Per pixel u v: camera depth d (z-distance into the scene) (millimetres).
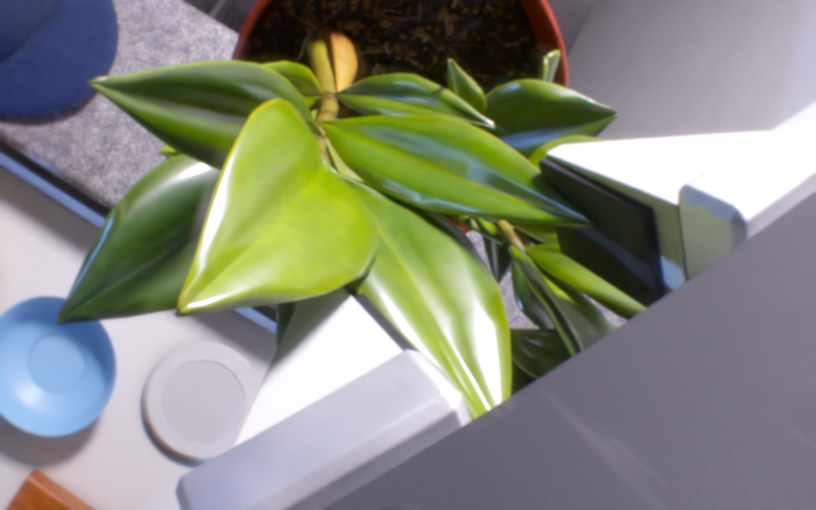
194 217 123
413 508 57
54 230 582
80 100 526
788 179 84
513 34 230
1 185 573
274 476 71
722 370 60
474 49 230
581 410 62
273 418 85
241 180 88
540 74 195
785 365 58
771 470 51
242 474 73
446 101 157
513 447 62
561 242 126
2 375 544
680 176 99
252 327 618
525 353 141
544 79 191
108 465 575
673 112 1012
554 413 63
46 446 563
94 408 555
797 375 57
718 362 61
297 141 107
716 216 85
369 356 89
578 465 58
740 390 58
